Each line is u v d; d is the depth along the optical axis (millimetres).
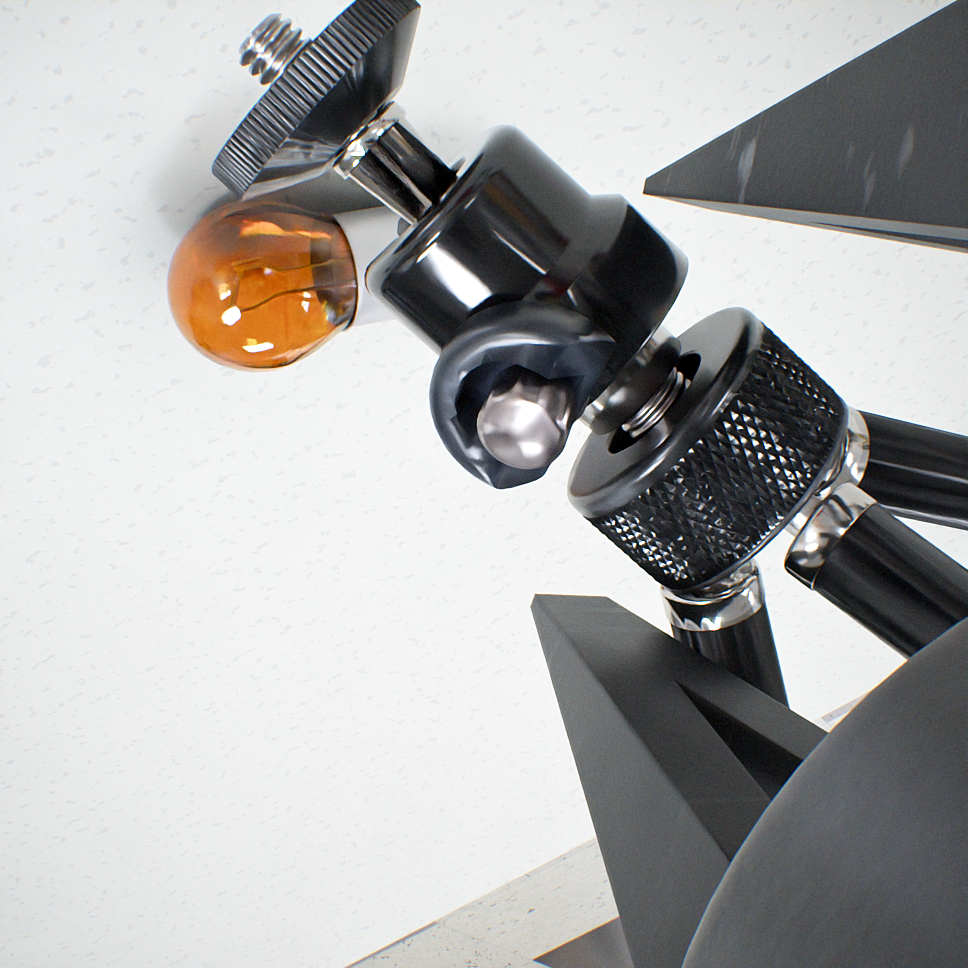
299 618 340
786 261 299
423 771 409
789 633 411
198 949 450
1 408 267
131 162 237
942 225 129
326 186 252
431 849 445
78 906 410
